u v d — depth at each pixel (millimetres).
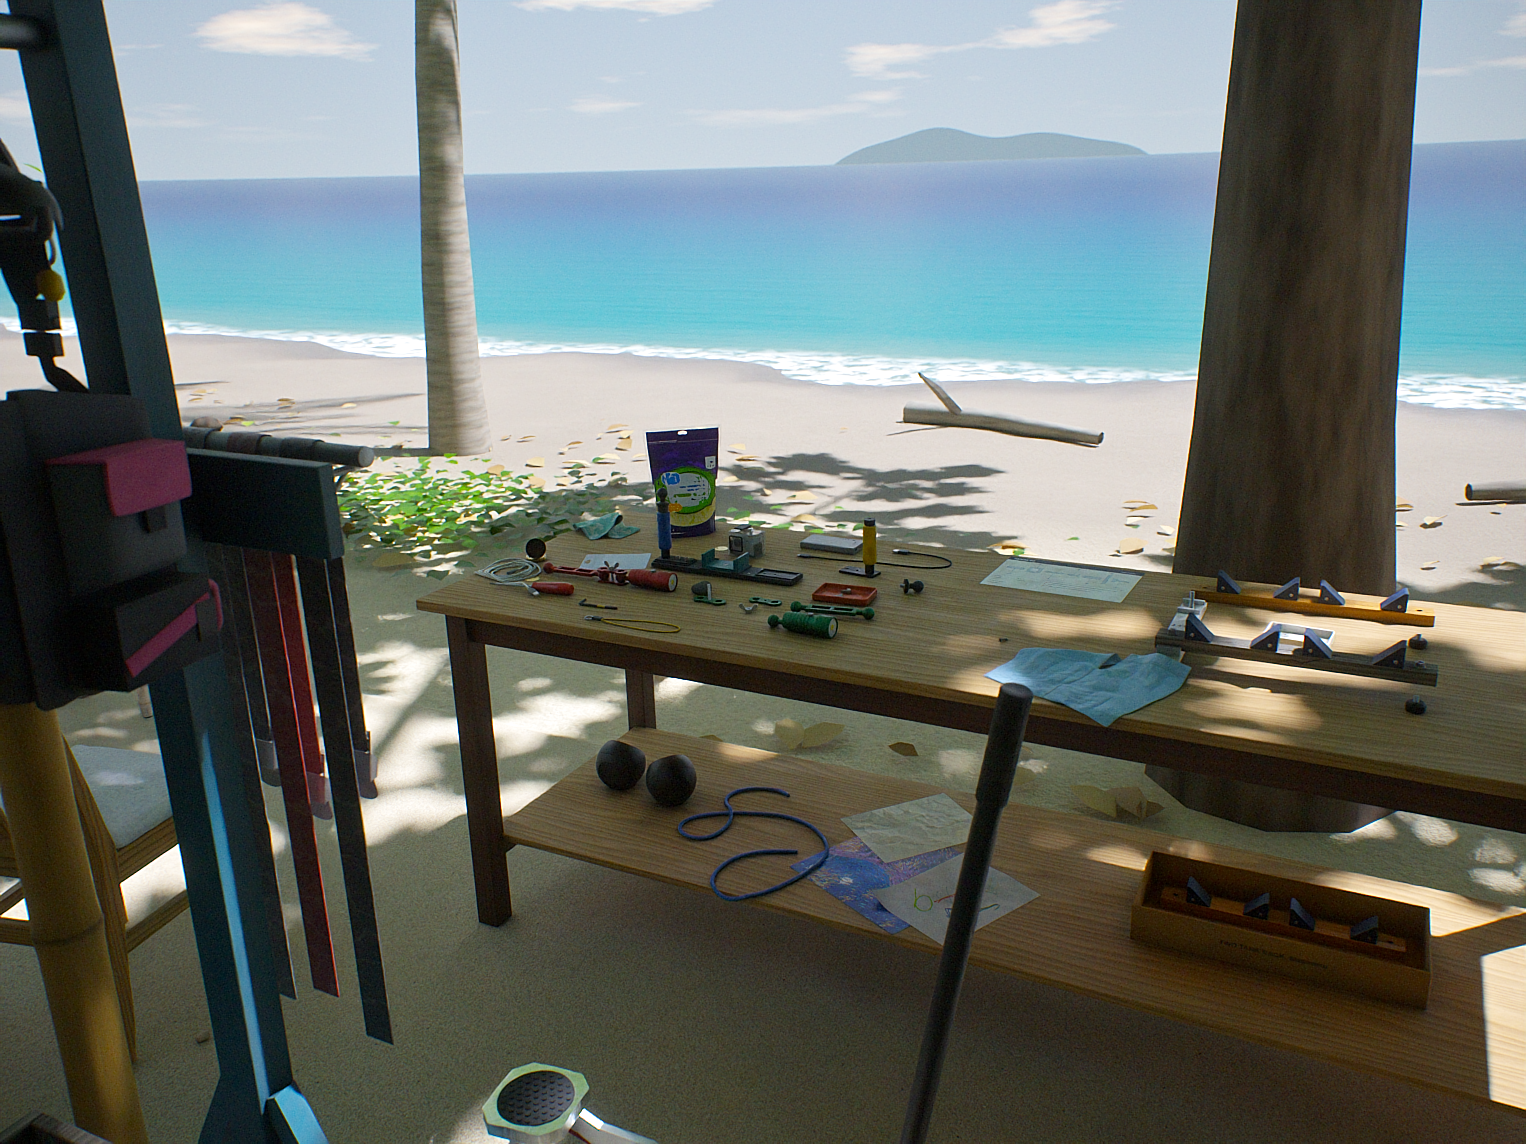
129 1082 1942
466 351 8293
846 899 2557
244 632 1699
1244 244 2970
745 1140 2237
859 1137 2236
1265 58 2847
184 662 1279
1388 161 2849
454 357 8246
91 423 1214
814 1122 2273
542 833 2847
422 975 2721
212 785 1571
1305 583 3081
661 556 2821
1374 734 1921
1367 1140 2209
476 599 2641
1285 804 3216
